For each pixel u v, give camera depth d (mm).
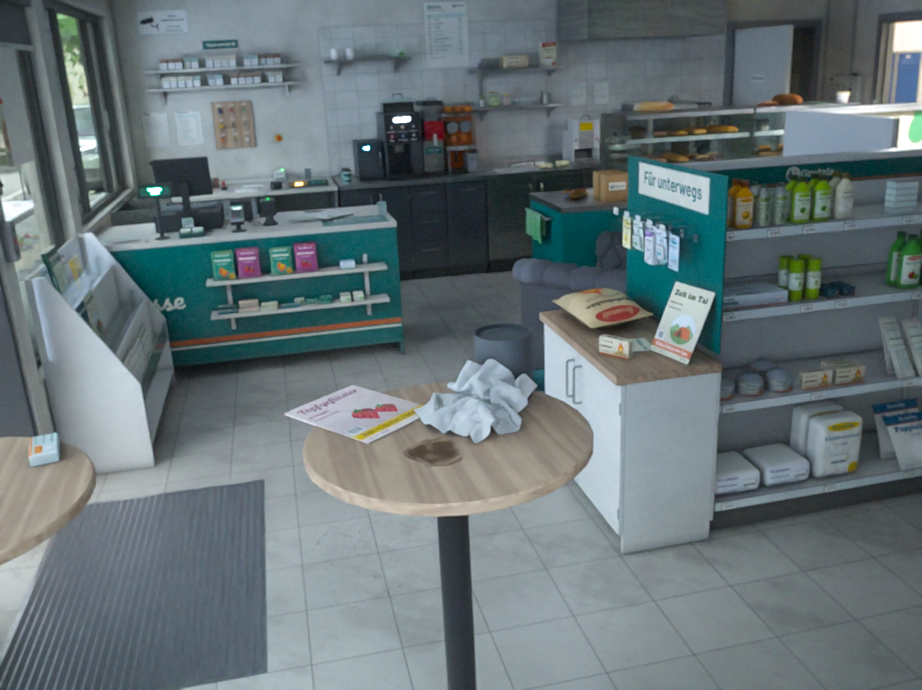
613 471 3191
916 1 7220
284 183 7403
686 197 3195
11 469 1663
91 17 6381
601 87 8059
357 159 7336
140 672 2706
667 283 3439
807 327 3622
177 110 7272
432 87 7702
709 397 3122
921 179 3533
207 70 7110
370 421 1806
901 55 8198
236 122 7398
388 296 5460
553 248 5826
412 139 7266
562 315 3756
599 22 7123
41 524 1449
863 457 3612
